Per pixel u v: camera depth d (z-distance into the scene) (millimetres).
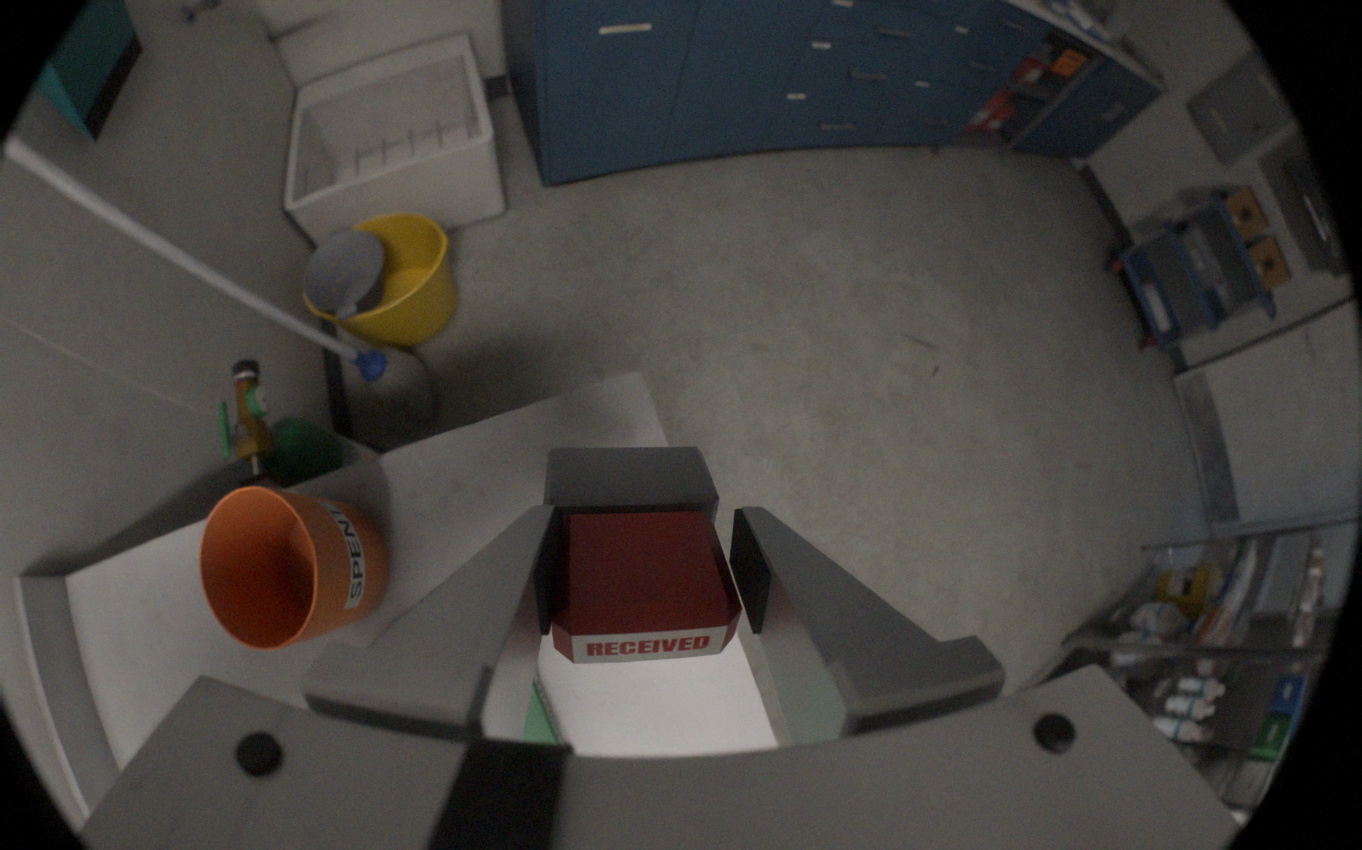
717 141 1293
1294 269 812
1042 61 1191
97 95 218
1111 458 1501
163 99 390
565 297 1284
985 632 1240
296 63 906
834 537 1239
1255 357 1151
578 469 147
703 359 1299
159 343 431
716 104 1130
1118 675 937
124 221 288
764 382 1310
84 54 161
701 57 946
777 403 1302
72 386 258
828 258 1447
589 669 266
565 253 1315
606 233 1349
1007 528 1333
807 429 1298
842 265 1450
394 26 972
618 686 266
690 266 1361
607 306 1295
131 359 368
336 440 651
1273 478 1112
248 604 190
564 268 1304
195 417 501
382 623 252
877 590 1222
